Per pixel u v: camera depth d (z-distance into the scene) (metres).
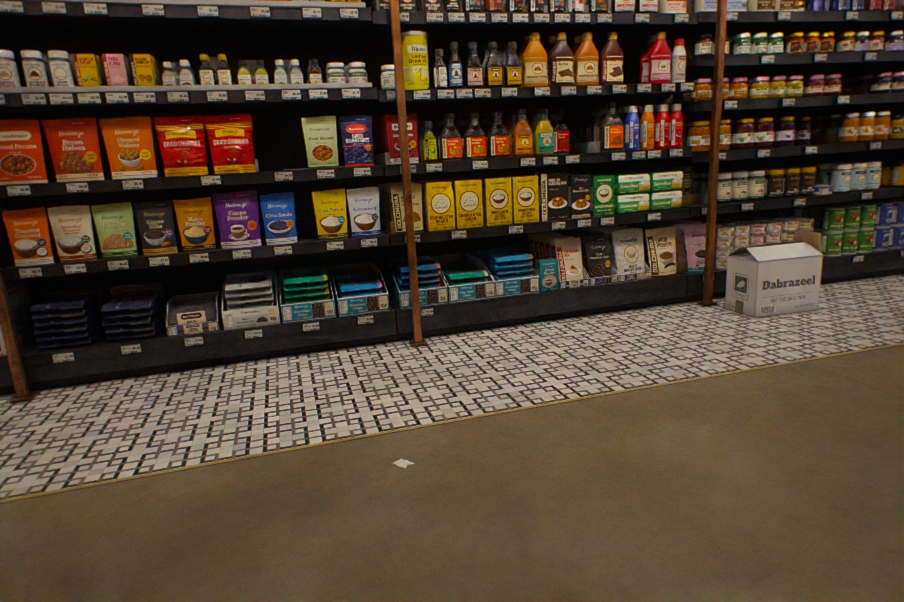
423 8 2.149
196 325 2.137
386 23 2.093
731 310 2.544
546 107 2.755
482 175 2.735
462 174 2.708
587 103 2.787
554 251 2.582
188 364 2.179
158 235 2.052
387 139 2.271
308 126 2.132
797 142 2.822
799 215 3.035
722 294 2.778
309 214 2.557
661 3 2.418
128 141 1.978
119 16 1.874
